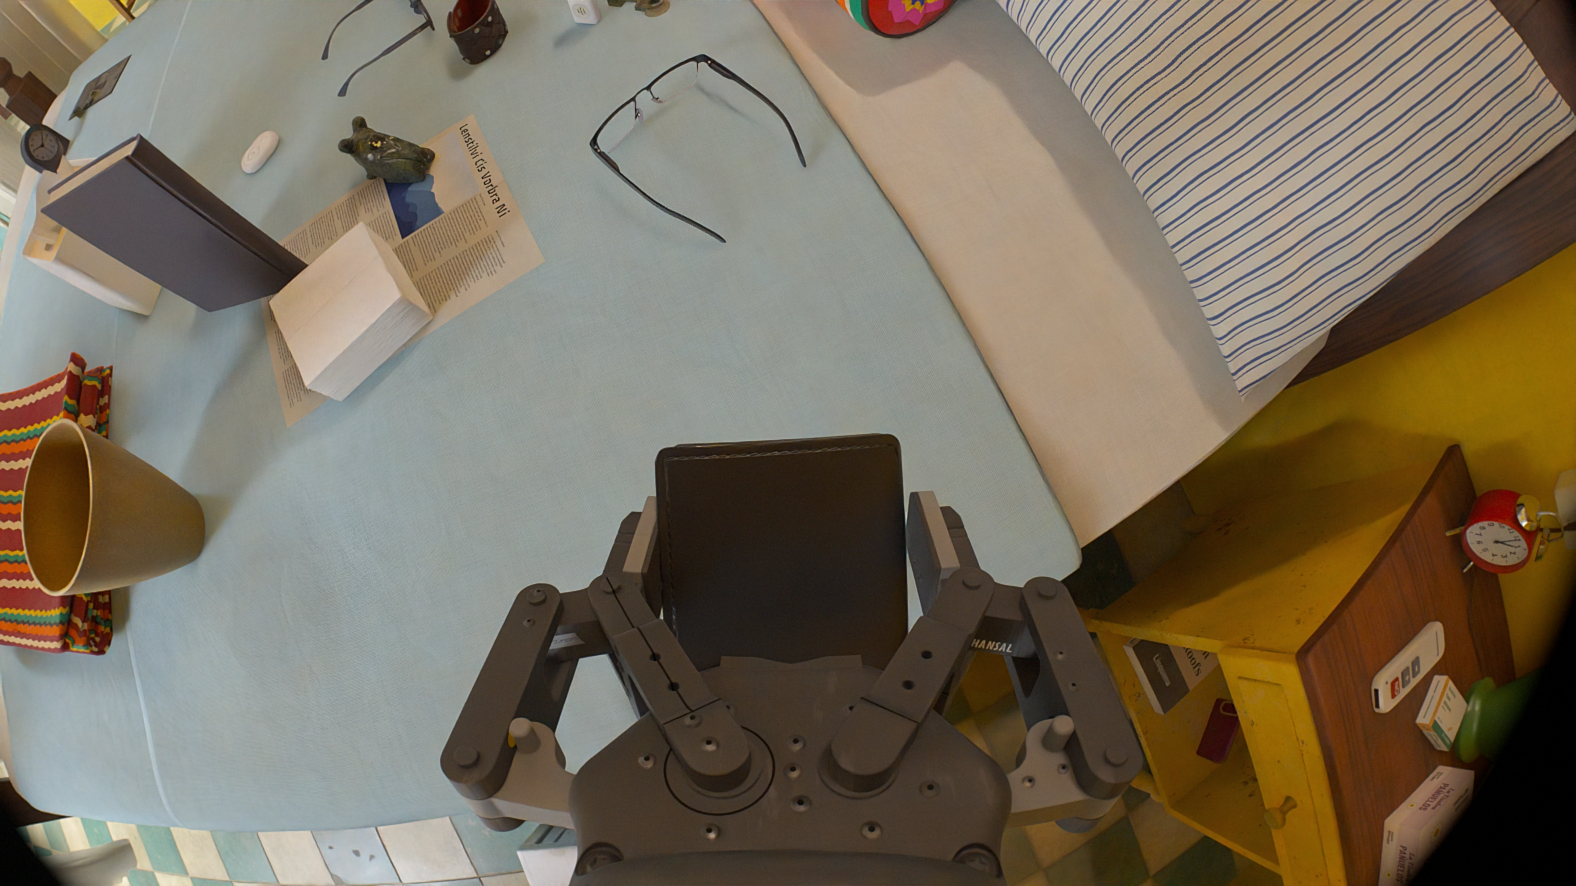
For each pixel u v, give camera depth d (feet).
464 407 1.457
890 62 1.865
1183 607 1.973
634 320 1.528
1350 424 1.783
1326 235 1.028
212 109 2.045
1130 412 1.373
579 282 1.578
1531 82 0.534
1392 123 0.834
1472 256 0.908
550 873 1.354
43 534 0.877
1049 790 0.258
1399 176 0.851
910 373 1.437
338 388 1.424
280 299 1.409
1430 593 1.006
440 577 1.286
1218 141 1.169
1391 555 1.100
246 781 0.999
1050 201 1.634
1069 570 1.236
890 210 1.619
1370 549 1.260
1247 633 1.443
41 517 0.892
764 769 0.290
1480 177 0.706
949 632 0.360
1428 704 0.824
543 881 1.340
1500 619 0.856
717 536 0.530
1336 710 0.947
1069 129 1.738
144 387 1.518
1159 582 2.390
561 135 1.780
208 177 1.873
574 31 1.969
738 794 0.272
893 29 1.805
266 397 1.489
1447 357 1.228
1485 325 1.035
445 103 1.879
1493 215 0.803
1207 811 1.732
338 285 1.424
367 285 1.418
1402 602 1.025
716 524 0.533
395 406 1.465
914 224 1.618
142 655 1.143
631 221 1.643
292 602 1.250
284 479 1.389
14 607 1.001
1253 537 2.095
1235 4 1.043
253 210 1.775
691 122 1.768
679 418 1.424
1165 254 1.545
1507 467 0.949
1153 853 2.175
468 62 1.924
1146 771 2.440
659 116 1.785
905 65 1.857
